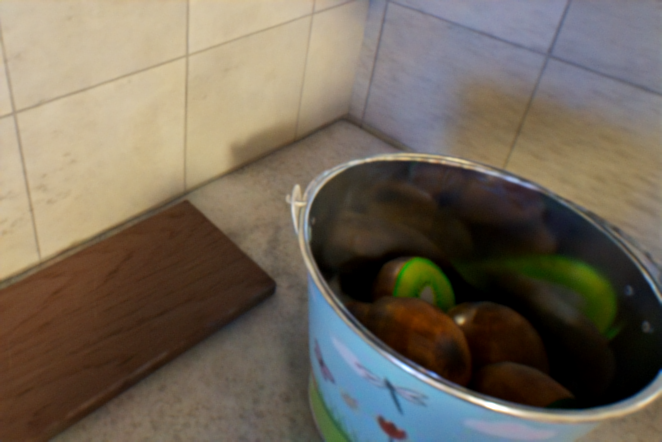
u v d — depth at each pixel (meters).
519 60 0.464
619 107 0.413
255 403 0.352
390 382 0.241
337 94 0.611
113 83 0.421
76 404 0.339
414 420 0.244
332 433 0.315
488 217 0.338
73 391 0.346
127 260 0.438
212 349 0.385
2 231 0.421
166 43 0.435
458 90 0.518
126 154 0.462
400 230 0.363
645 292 0.258
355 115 0.633
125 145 0.457
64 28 0.376
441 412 0.230
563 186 0.464
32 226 0.436
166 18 0.424
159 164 0.491
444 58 0.520
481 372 0.272
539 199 0.314
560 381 0.300
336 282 0.367
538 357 0.293
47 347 0.373
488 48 0.482
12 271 0.444
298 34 0.526
